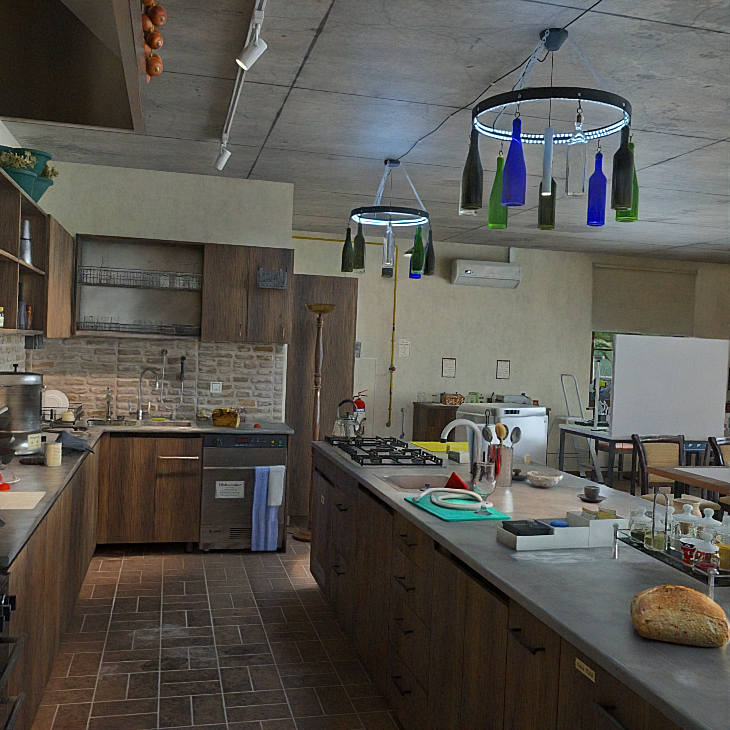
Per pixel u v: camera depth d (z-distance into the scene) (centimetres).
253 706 323.8
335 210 730.0
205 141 495.7
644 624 165.7
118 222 583.0
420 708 272.7
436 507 292.8
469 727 229.5
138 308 586.5
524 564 222.7
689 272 989.2
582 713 169.0
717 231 757.4
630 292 973.9
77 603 438.5
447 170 547.7
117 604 439.7
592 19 291.7
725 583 189.3
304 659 374.1
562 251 950.8
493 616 215.7
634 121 415.6
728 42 307.5
